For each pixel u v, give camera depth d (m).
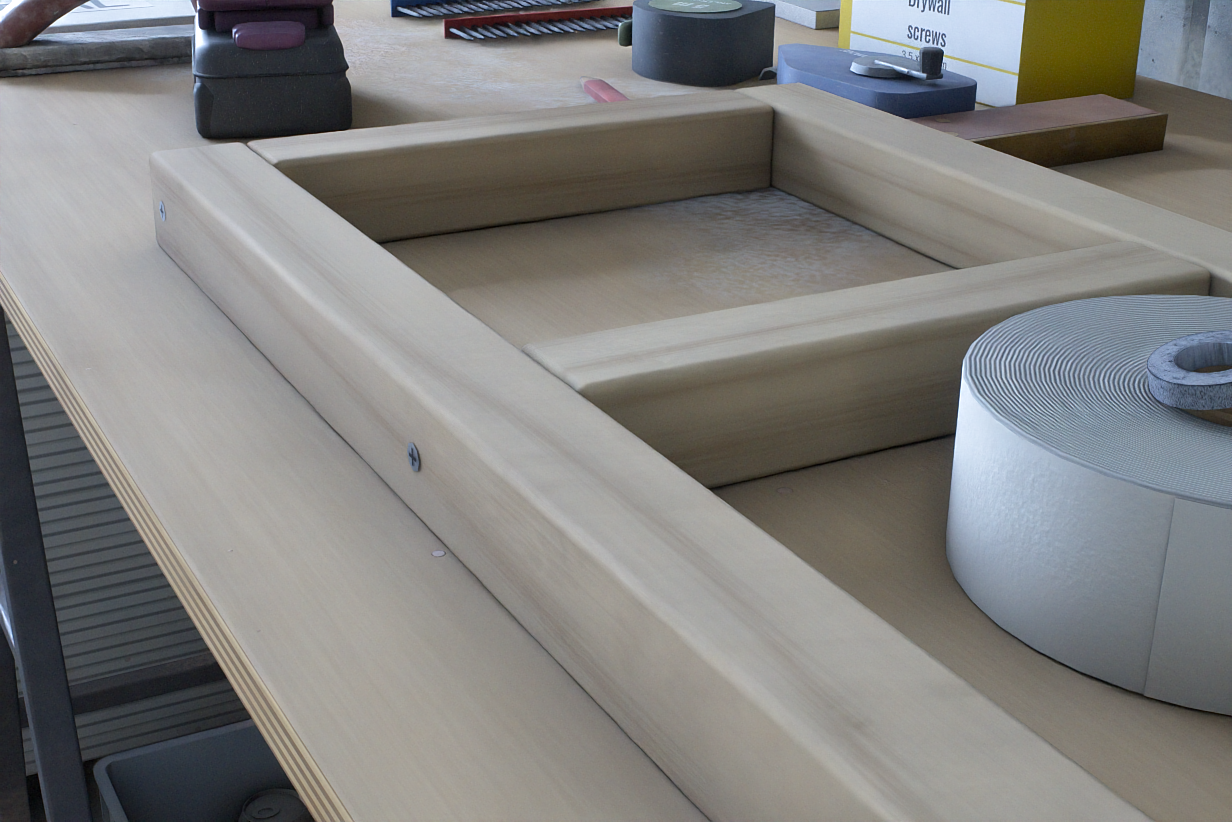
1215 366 0.425
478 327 0.475
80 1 0.958
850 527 0.449
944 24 0.927
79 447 1.480
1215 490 0.356
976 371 0.416
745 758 0.311
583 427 0.412
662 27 0.945
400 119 0.866
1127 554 0.365
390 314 0.484
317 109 0.825
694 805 0.336
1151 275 0.526
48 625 1.062
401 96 0.915
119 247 0.664
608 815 0.332
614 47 1.048
